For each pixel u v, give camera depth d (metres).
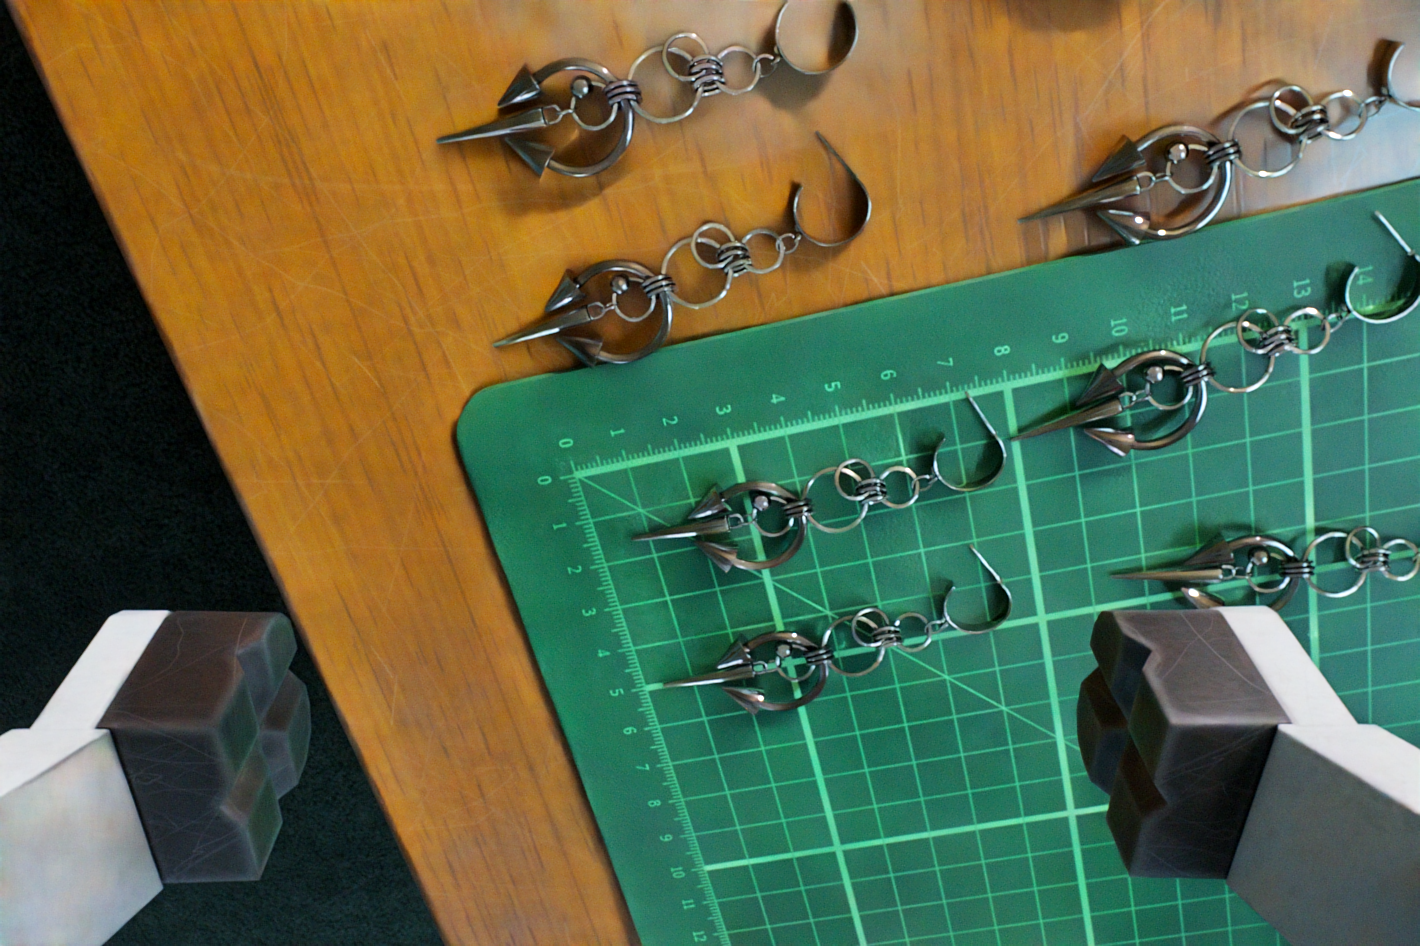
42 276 0.994
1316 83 0.183
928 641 0.224
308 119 0.194
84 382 1.035
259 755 0.101
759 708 0.230
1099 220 0.194
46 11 0.188
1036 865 0.252
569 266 0.202
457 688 0.242
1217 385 0.197
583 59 0.183
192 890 1.297
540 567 0.226
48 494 1.087
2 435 1.063
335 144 0.195
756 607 0.227
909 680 0.233
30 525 1.103
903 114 0.188
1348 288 0.191
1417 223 0.189
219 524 1.091
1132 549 0.218
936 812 0.247
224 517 1.088
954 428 0.209
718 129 0.191
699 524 0.217
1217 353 0.200
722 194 0.195
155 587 1.125
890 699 0.235
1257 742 0.091
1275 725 0.090
